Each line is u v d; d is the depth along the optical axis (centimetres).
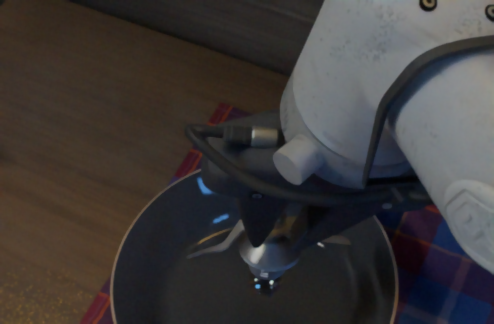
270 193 39.1
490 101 26.9
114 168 85.9
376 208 46.2
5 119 90.8
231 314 74.6
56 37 97.1
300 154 36.7
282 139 42.9
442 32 27.7
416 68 27.4
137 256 74.4
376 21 28.5
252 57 92.3
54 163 86.9
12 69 94.9
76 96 91.8
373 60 29.7
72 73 93.7
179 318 74.7
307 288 75.4
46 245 81.4
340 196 38.9
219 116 88.5
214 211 78.9
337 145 36.0
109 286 78.1
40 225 82.7
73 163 86.7
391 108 30.1
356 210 48.3
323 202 38.8
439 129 28.2
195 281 76.7
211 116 88.5
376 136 31.4
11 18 99.6
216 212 79.0
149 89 91.4
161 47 94.8
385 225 79.5
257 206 48.3
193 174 77.2
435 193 30.2
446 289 75.2
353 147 35.4
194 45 94.5
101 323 76.1
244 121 44.2
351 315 73.0
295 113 37.4
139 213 75.4
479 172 27.3
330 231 52.5
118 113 89.9
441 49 27.1
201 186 77.7
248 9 85.6
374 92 30.6
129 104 90.5
